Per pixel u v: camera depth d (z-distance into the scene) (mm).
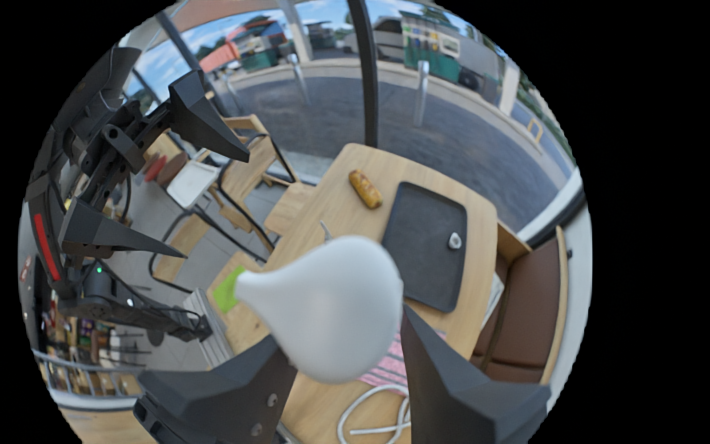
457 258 401
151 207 2310
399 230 472
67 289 79
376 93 458
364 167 578
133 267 1938
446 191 475
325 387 387
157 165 1146
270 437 54
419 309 396
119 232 57
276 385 61
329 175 598
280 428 341
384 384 351
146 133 66
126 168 67
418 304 401
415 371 54
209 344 463
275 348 62
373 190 499
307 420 360
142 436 522
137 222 2346
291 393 398
